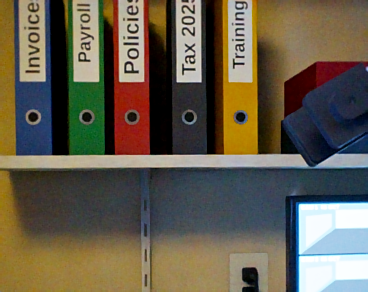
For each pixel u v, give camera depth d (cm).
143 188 143.5
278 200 148.2
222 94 115.7
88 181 144.3
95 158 110.5
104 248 144.9
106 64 144.1
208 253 147.0
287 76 147.8
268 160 113.2
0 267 142.9
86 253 144.5
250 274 143.3
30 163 109.5
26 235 143.3
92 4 112.4
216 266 147.2
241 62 114.9
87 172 144.2
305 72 123.7
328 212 129.5
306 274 129.1
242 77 114.9
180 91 114.1
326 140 37.2
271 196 148.0
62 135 130.1
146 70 113.5
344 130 37.0
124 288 145.4
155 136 145.4
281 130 140.1
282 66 147.6
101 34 112.7
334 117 37.0
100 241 144.8
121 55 113.0
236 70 114.8
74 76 112.3
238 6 114.6
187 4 113.8
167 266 146.2
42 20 111.6
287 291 130.2
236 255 147.0
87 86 112.6
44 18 111.6
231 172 147.1
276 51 147.4
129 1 112.9
